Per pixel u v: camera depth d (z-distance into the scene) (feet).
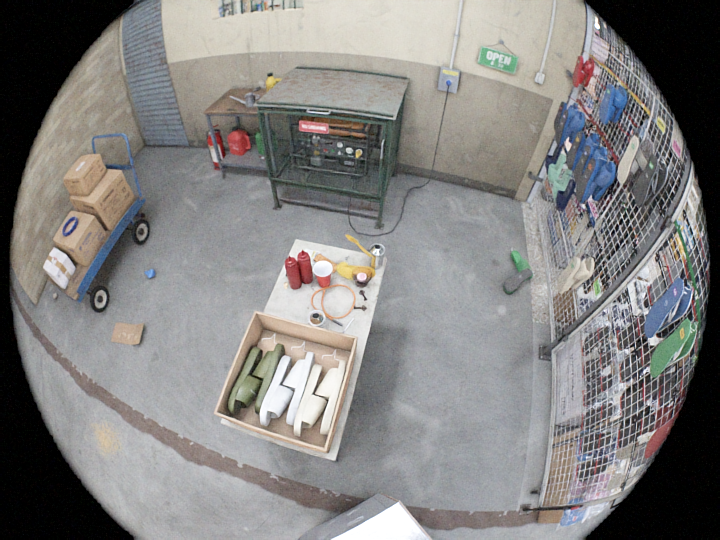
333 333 3.852
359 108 6.333
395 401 6.229
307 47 7.417
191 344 6.700
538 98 6.954
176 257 8.075
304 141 7.996
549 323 7.288
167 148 11.197
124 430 5.285
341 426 3.655
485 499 4.970
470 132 8.477
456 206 9.482
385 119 6.248
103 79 7.343
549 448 5.095
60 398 5.218
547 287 7.912
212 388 6.167
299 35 7.134
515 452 5.521
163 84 8.796
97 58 6.184
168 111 9.804
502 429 5.838
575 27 4.722
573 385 5.553
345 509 4.928
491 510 4.807
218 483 5.006
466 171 9.580
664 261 8.236
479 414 6.052
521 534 4.330
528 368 6.620
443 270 8.114
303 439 3.514
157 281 7.608
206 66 8.196
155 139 11.008
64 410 5.055
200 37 7.287
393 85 7.160
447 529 4.637
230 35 7.247
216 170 10.222
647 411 2.874
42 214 6.557
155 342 6.638
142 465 4.898
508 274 8.113
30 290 6.268
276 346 3.874
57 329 6.404
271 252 8.260
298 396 3.558
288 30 7.033
